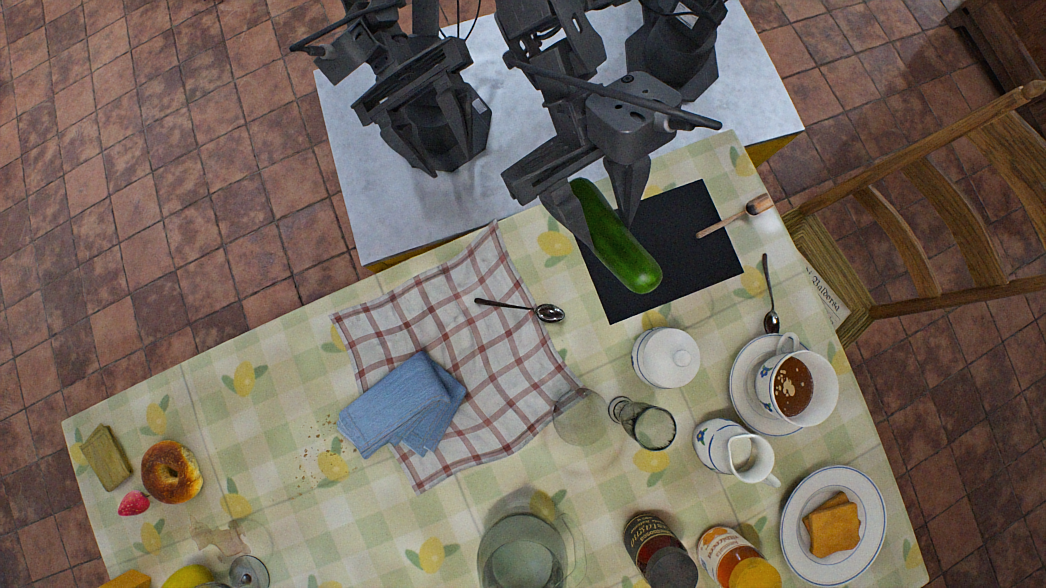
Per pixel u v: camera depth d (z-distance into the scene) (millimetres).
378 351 513
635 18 717
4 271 1324
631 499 491
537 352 511
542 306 512
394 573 481
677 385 437
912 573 473
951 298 656
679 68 653
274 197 1344
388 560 483
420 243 668
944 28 1424
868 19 1424
